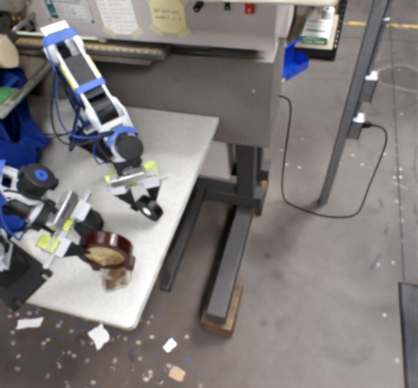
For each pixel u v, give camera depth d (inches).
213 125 50.07
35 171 27.62
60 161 47.60
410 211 73.58
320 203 76.47
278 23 34.74
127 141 32.14
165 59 45.80
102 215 41.34
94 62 49.33
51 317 64.59
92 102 33.68
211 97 48.69
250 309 62.96
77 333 62.41
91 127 46.33
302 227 72.96
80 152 48.45
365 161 83.20
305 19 114.46
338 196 77.31
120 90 52.18
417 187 77.36
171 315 63.27
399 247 68.57
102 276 36.36
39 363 59.67
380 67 106.59
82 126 43.68
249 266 68.25
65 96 56.36
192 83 47.68
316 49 108.69
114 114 33.99
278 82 52.12
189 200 79.51
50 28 33.49
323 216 74.30
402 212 73.56
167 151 47.38
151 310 64.10
